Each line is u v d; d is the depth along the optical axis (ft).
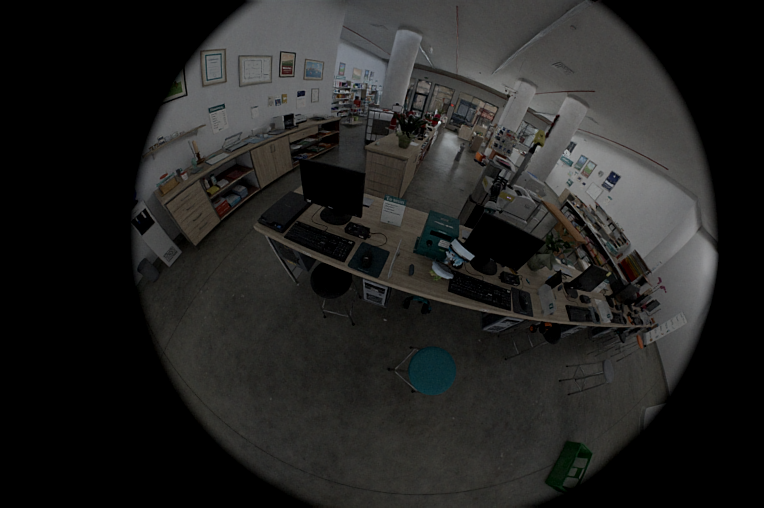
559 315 3.179
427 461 2.124
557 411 3.321
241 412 1.399
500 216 7.352
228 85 2.882
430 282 3.007
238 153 4.453
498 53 10.320
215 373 1.641
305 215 3.202
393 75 13.360
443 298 2.843
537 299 3.379
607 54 2.639
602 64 3.607
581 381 4.247
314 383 2.999
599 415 2.746
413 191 10.995
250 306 3.566
